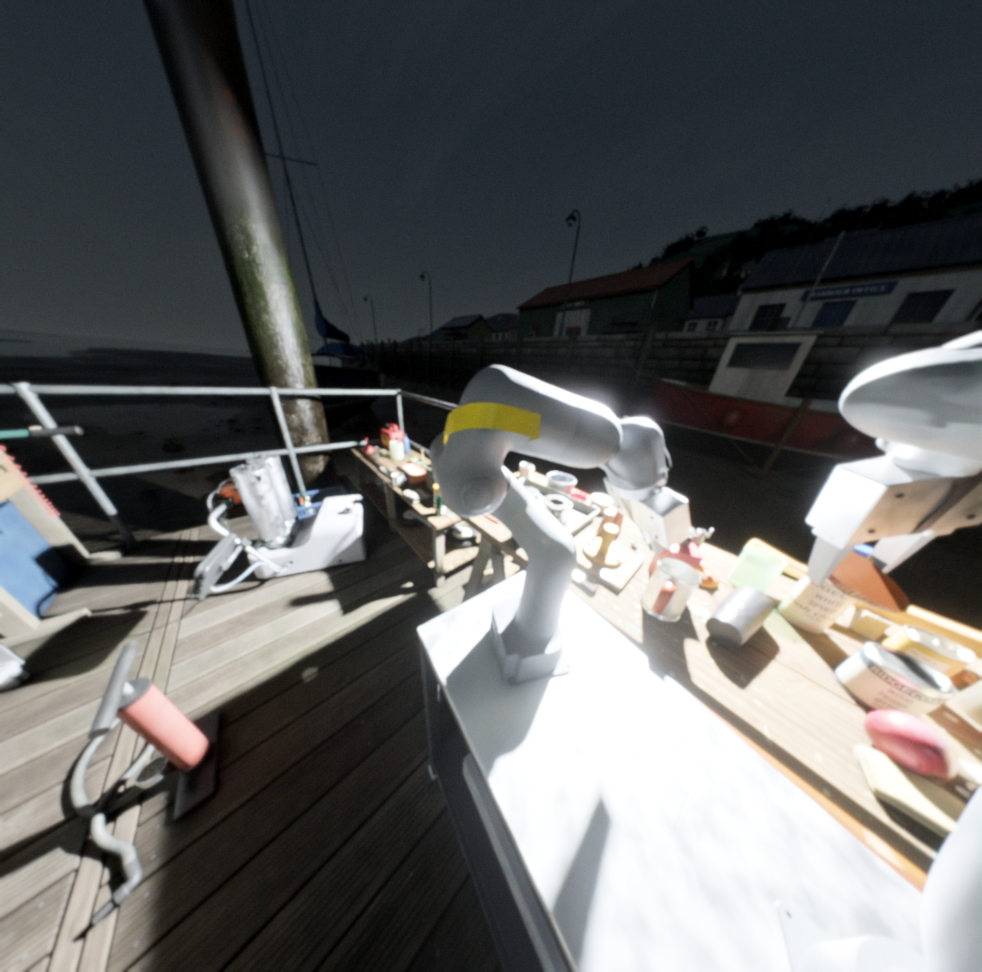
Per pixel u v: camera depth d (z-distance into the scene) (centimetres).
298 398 217.7
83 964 57.6
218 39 138.5
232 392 178.6
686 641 56.2
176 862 69.7
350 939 62.3
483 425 22.3
